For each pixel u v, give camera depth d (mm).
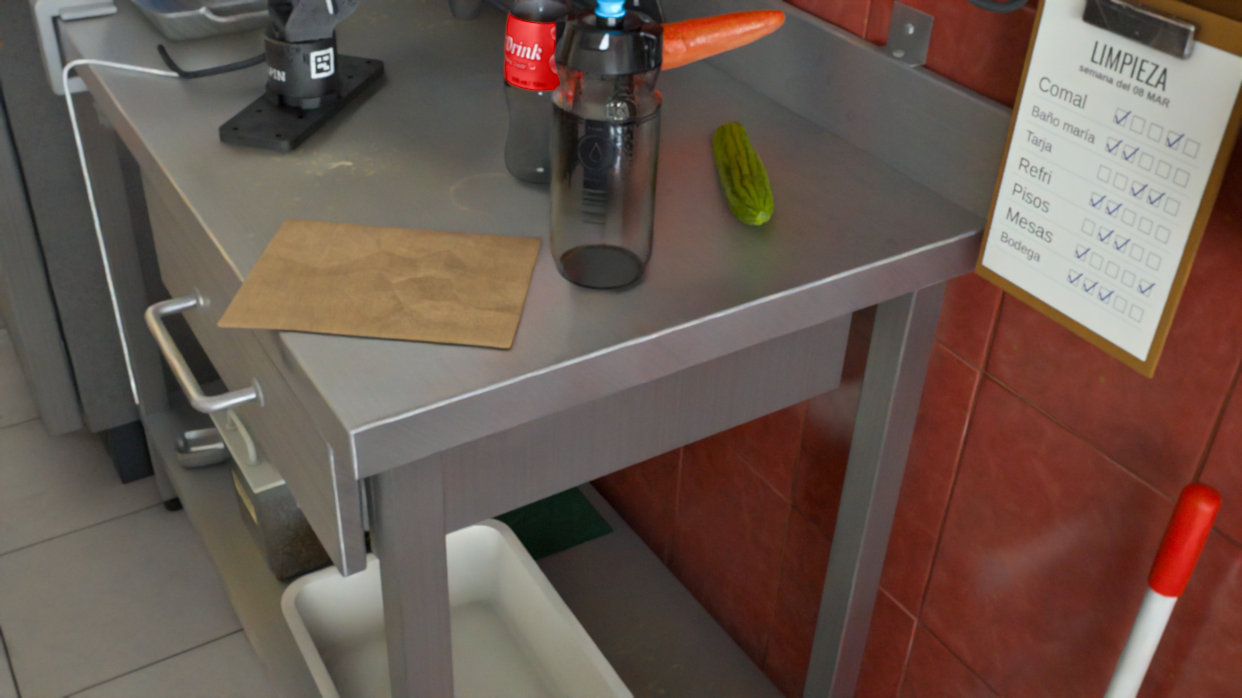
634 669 1449
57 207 1680
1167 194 784
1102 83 803
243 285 844
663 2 1269
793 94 1130
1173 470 904
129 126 1067
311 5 1022
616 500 1738
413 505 804
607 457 938
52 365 1794
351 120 1084
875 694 1316
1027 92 857
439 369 772
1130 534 956
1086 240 848
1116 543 970
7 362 2254
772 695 1425
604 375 810
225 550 1588
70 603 1767
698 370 944
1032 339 987
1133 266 821
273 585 1539
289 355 790
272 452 933
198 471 1715
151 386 1796
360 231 913
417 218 937
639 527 1698
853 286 906
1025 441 1024
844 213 972
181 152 1016
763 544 1429
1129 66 782
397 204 955
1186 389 875
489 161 1025
